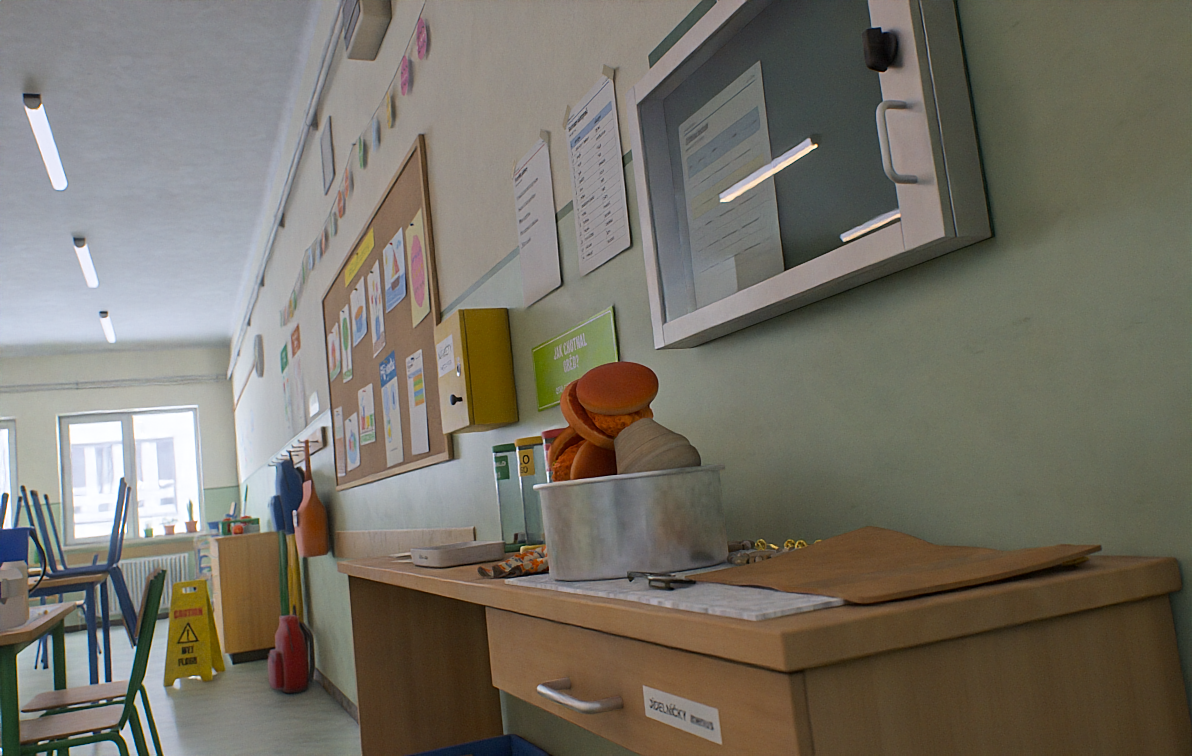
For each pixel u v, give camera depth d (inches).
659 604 30.42
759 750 24.91
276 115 209.42
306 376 207.54
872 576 28.68
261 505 335.96
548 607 37.69
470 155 90.80
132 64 180.03
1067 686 26.71
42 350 426.54
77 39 169.02
